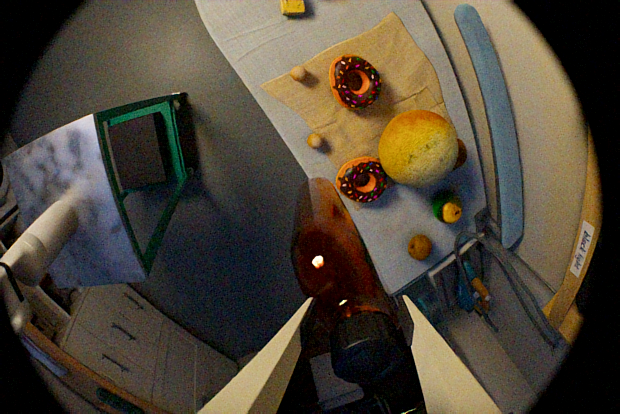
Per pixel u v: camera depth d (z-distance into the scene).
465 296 0.769
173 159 1.096
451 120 0.523
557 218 0.411
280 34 0.391
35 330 0.647
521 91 0.349
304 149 0.499
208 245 1.574
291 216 1.592
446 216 0.560
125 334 1.215
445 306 0.853
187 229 1.499
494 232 0.621
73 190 0.439
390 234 0.634
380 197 0.580
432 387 0.056
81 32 0.820
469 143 0.561
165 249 1.528
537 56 0.252
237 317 1.894
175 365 1.426
